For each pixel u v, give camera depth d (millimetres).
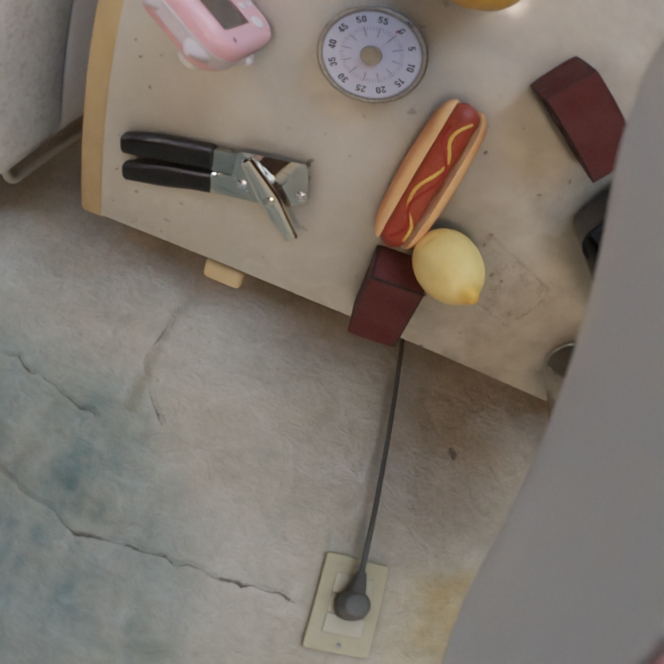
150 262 610
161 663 305
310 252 445
